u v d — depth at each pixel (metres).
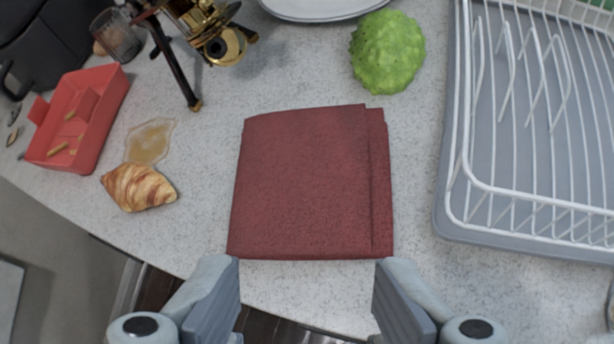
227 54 0.387
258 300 0.317
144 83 0.508
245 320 1.197
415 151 0.343
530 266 0.261
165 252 0.365
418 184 0.327
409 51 0.355
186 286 0.084
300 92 0.413
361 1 0.456
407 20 0.367
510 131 0.321
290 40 0.459
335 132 0.354
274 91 0.424
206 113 0.438
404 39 0.354
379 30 0.360
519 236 0.256
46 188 0.478
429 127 0.350
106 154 0.462
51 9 0.483
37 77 0.555
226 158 0.398
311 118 0.370
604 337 0.200
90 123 0.431
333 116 0.365
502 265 0.271
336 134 0.353
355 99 0.389
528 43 0.361
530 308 0.244
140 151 0.442
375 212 0.318
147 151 0.438
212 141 0.414
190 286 0.083
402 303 0.079
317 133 0.359
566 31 0.354
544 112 0.317
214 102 0.443
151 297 1.326
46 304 0.888
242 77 0.450
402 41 0.352
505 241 0.277
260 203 0.340
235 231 0.336
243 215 0.341
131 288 1.318
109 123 0.477
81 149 0.420
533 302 0.246
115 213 0.408
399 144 0.351
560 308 0.233
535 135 0.310
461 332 0.059
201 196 0.384
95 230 0.406
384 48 0.356
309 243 0.311
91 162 0.446
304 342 1.113
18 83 0.717
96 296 1.134
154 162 0.425
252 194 0.348
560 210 0.270
